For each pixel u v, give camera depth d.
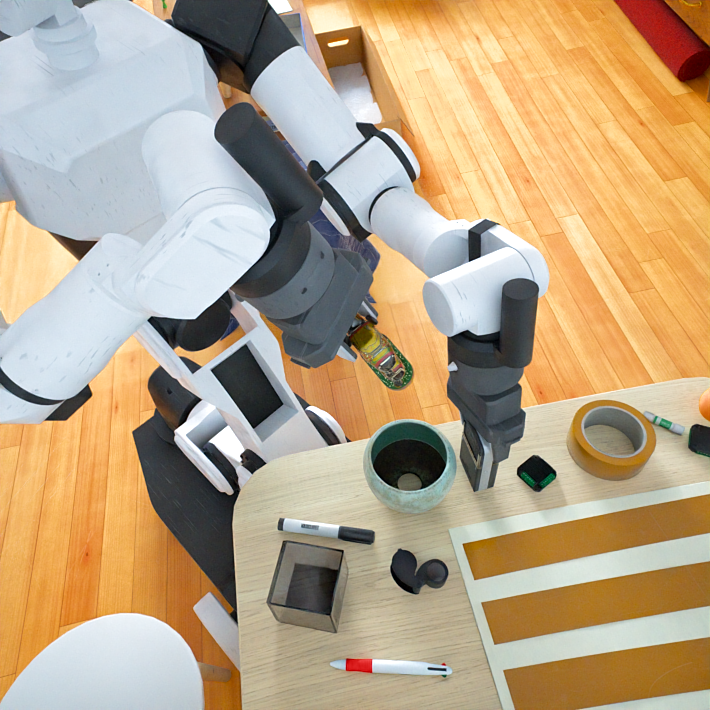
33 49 0.734
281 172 0.465
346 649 0.805
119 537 1.693
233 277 0.467
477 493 0.914
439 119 2.698
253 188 0.472
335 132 0.827
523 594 0.826
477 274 0.650
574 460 0.931
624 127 2.561
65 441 1.881
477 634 0.805
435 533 0.883
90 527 1.717
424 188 2.447
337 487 0.934
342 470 0.950
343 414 1.864
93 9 0.781
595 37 2.950
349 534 0.873
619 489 0.905
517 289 0.625
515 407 0.764
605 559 0.847
